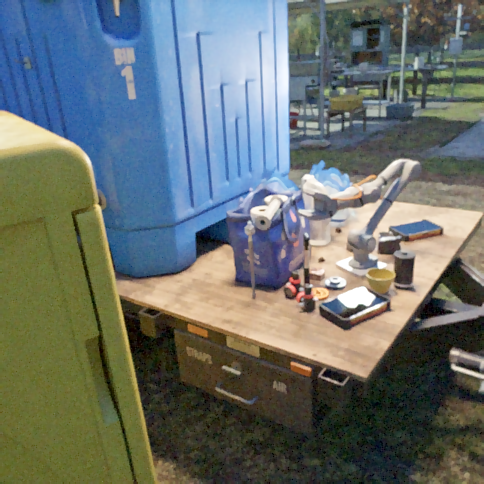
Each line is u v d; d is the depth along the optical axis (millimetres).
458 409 1988
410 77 18346
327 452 1829
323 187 2180
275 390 1554
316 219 1728
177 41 1763
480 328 1752
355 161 6219
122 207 1869
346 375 1369
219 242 2337
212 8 1876
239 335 1575
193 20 1805
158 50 1693
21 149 838
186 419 2037
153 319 1743
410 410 2013
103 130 1764
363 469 1749
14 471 1038
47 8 1702
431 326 1695
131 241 1934
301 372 1449
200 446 1892
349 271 1931
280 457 1826
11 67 1954
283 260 1847
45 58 1808
